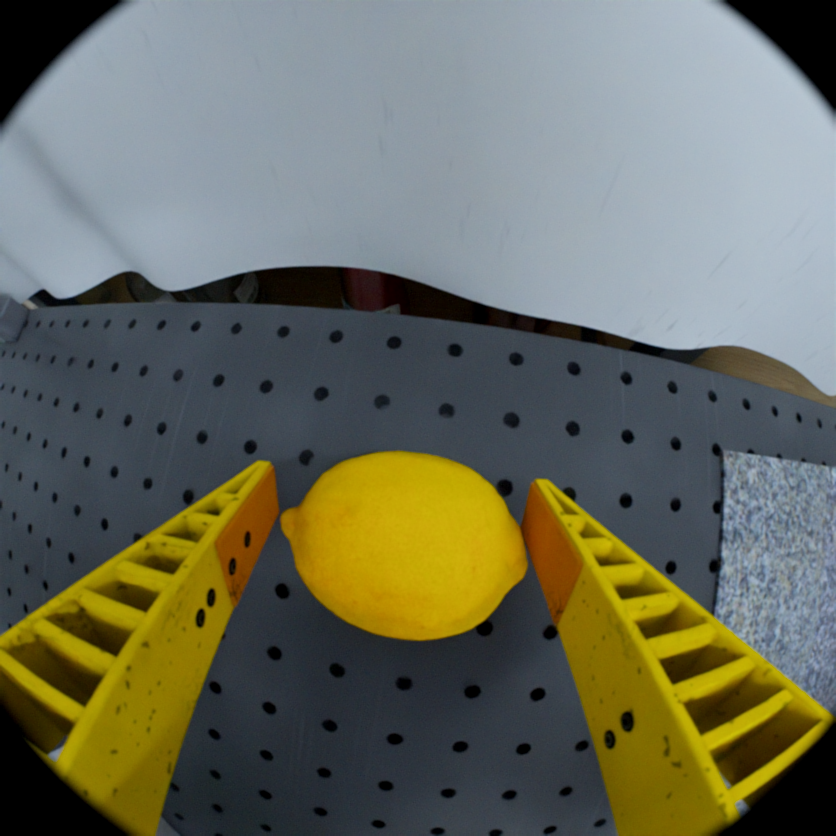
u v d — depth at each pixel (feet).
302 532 0.308
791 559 0.385
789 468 0.430
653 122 0.207
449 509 0.287
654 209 0.295
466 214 0.382
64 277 0.526
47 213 0.375
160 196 0.372
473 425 0.477
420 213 0.408
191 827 0.272
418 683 0.382
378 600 0.270
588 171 0.278
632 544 0.424
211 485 0.460
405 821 0.309
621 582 0.216
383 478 0.308
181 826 0.269
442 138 0.295
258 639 0.399
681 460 0.454
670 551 0.418
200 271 0.533
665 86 0.171
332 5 0.173
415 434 0.475
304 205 0.433
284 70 0.241
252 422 0.485
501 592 0.300
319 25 0.193
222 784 0.318
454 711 0.369
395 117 0.286
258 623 0.405
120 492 0.456
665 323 0.452
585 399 0.484
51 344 0.551
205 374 0.509
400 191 0.384
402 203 0.402
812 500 0.410
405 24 0.186
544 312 0.509
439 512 0.284
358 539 0.281
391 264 0.528
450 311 1.779
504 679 0.381
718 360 1.685
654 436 0.466
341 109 0.287
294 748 0.349
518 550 0.318
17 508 0.443
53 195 0.349
